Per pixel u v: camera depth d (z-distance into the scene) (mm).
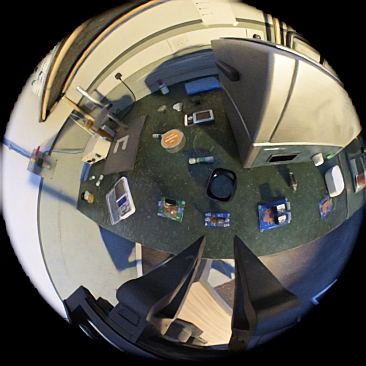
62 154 380
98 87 331
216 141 231
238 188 186
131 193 278
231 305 461
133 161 302
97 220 317
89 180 435
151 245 212
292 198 135
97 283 372
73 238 381
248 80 57
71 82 196
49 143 262
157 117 344
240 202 178
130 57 237
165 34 144
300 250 415
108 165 355
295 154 105
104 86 342
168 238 205
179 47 208
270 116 62
